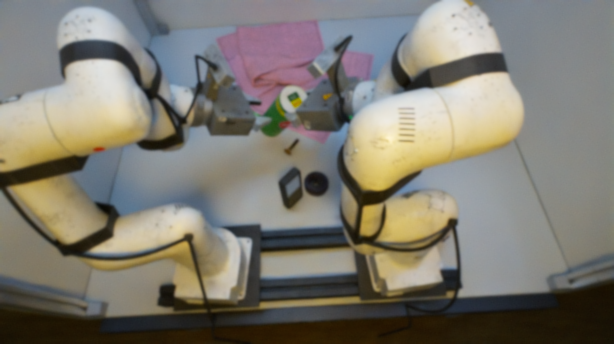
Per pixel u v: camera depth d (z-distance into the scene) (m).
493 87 0.307
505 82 0.312
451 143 0.307
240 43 1.101
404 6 1.135
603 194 0.641
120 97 0.349
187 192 0.861
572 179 0.714
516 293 0.718
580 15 0.669
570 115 0.709
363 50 1.087
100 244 0.452
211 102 0.635
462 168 0.867
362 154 0.316
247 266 0.713
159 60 1.097
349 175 0.353
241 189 0.860
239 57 1.041
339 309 0.717
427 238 0.475
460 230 0.788
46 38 0.678
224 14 1.128
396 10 1.146
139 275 0.763
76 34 0.352
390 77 0.427
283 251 0.778
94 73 0.347
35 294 0.580
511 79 0.903
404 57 0.376
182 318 0.719
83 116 0.341
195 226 0.486
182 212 0.481
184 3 1.086
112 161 0.881
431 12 0.333
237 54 1.093
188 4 1.090
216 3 1.092
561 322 1.336
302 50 1.084
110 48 0.358
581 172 0.689
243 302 0.683
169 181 0.878
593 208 0.665
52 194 0.394
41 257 0.633
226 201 0.845
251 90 0.991
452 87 0.315
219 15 1.130
